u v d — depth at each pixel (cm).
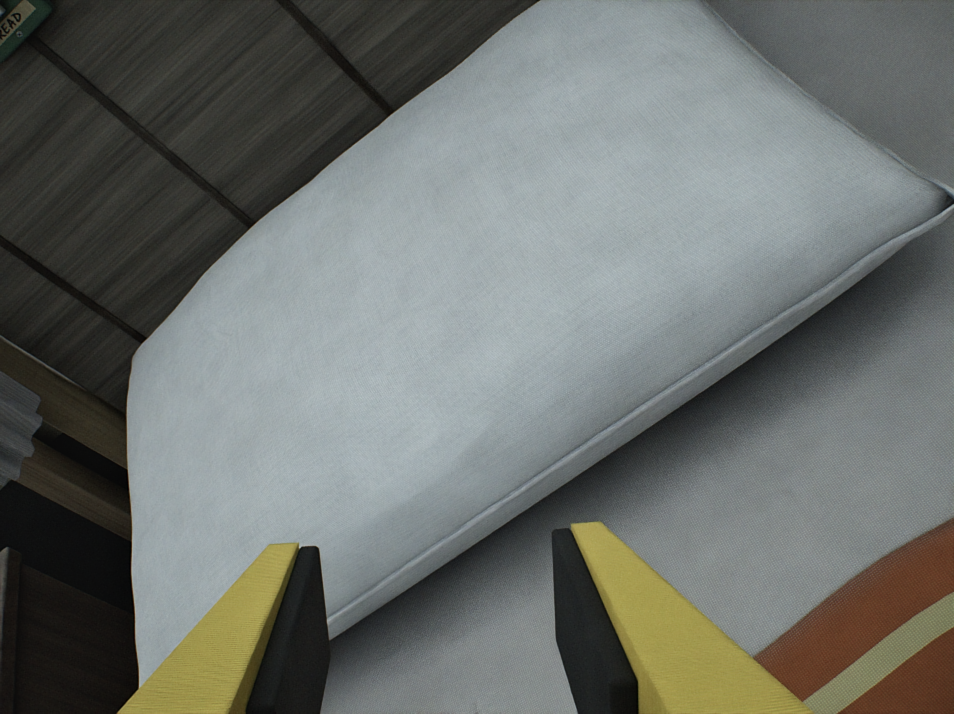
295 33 79.0
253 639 7.1
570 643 8.6
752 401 56.1
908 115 60.3
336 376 58.3
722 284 49.8
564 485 60.8
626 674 6.6
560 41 64.3
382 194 64.6
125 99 78.2
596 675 7.1
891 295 54.3
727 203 50.5
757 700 5.7
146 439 69.2
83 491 111.0
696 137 53.4
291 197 74.5
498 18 83.3
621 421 52.9
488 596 59.6
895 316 53.4
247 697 6.5
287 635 7.5
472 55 72.3
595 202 53.5
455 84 69.0
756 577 50.1
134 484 69.7
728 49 59.3
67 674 96.9
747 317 50.5
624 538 56.2
